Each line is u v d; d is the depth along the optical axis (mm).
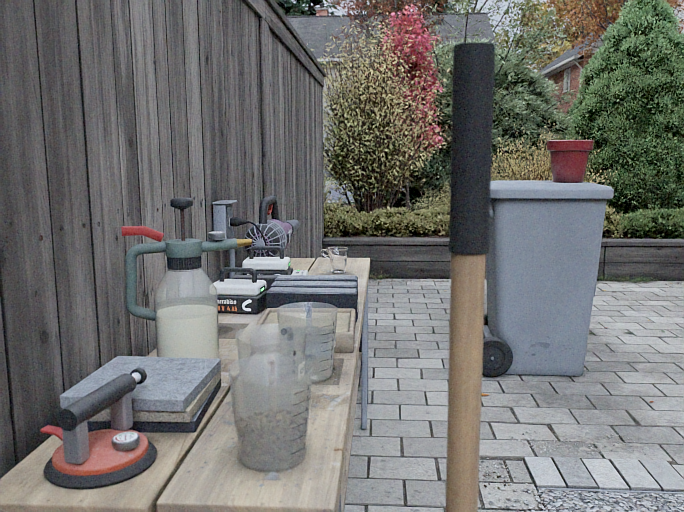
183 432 986
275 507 778
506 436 2412
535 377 3051
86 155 1156
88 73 1159
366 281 2172
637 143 7122
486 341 3017
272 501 788
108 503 785
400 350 3477
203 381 1058
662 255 5360
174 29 1631
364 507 1930
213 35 2003
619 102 7259
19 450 947
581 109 7272
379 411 2651
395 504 1943
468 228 578
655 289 5038
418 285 5218
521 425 2514
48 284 1025
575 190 2849
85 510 782
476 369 604
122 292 1314
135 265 1219
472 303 591
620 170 7054
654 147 6938
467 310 593
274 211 2327
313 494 803
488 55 556
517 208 2914
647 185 6850
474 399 608
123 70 1313
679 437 2400
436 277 5517
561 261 2946
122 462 844
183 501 789
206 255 1936
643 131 7126
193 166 1799
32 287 979
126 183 1331
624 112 7083
